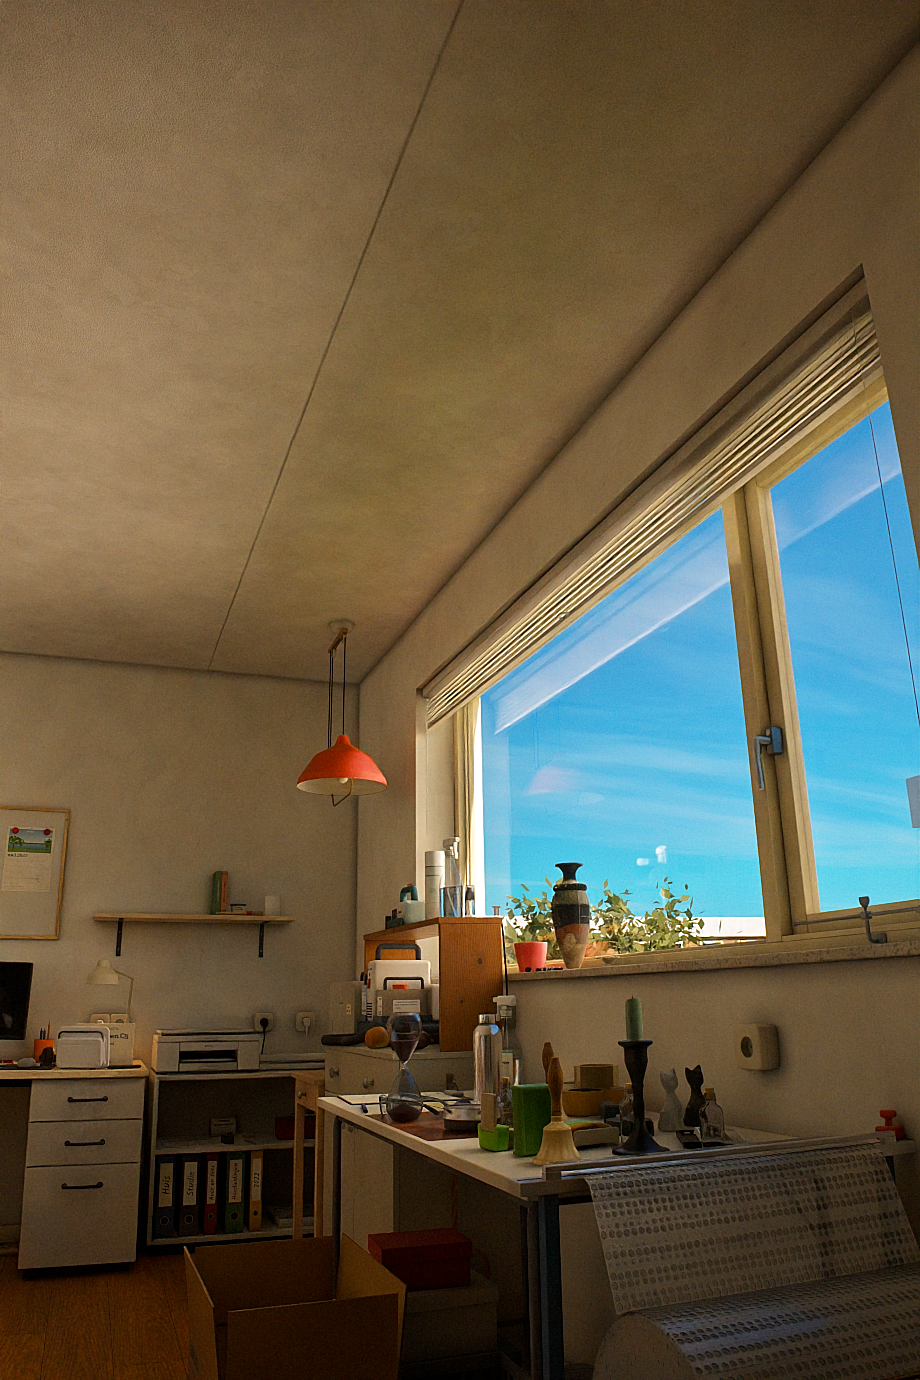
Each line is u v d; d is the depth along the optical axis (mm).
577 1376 2105
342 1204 3187
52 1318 3038
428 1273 2253
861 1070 1635
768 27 1681
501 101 1832
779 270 2057
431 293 2355
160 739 4857
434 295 2362
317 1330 1681
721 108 1849
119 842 4649
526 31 1690
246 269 2259
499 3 1637
